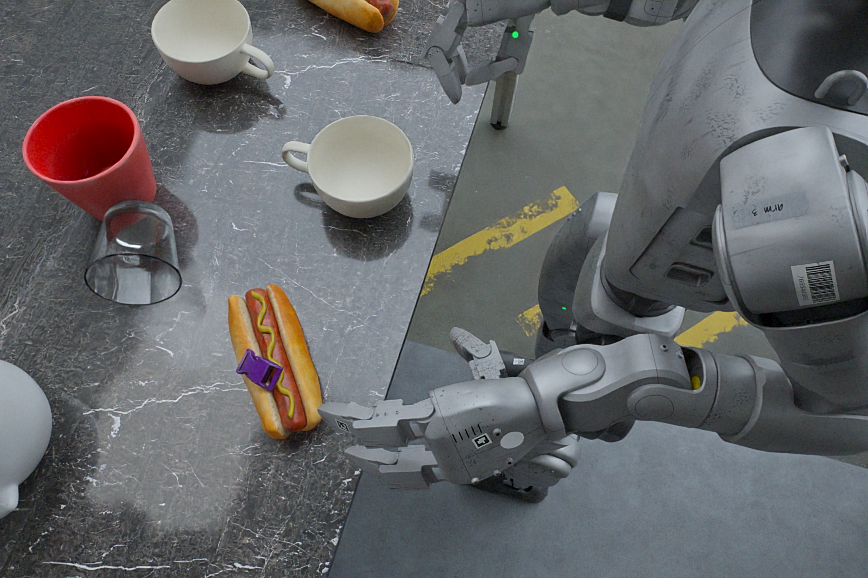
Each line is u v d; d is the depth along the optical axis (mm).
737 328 1522
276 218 704
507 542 1313
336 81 786
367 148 718
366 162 722
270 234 696
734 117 373
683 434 1414
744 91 374
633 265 536
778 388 455
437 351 1480
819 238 329
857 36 352
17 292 660
